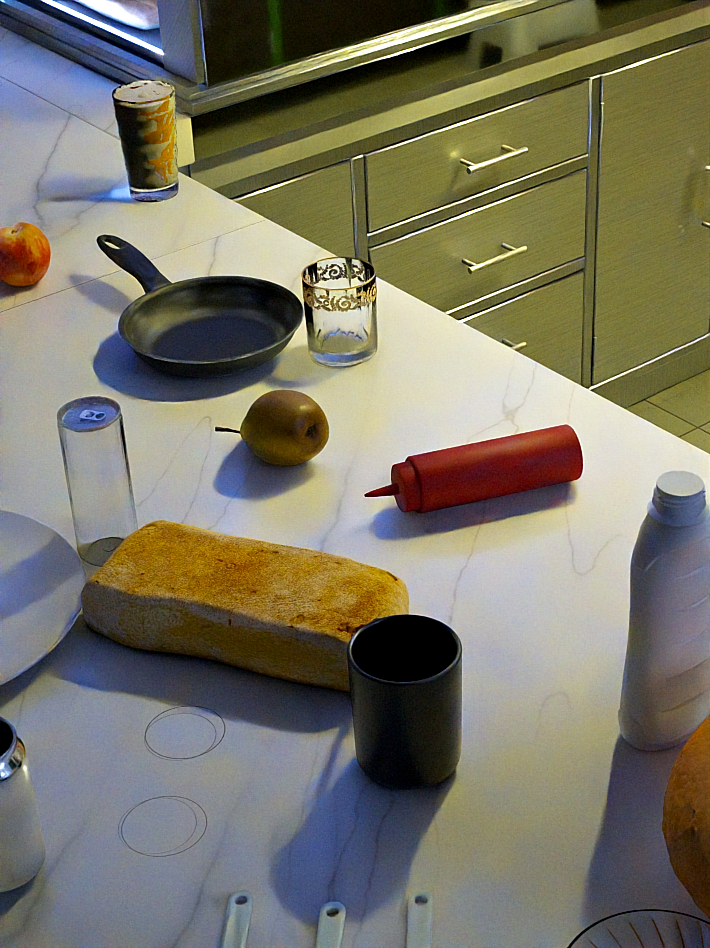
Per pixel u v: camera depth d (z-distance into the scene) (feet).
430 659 4.429
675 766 3.923
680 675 4.360
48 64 9.095
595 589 5.045
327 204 9.236
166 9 8.359
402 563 5.198
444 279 9.998
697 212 11.148
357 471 5.638
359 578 4.816
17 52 9.279
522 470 5.373
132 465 5.731
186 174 8.606
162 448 5.813
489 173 9.874
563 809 4.293
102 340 6.480
